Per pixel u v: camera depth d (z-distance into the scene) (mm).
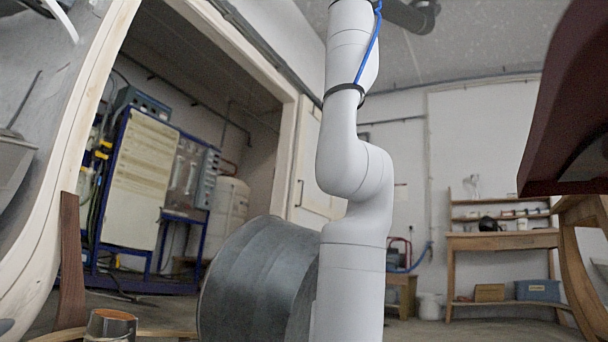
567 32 183
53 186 1119
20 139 1155
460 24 3068
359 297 380
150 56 3949
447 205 3604
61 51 1615
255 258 1067
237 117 5405
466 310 3148
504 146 3488
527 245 2641
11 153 1109
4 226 1130
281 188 2691
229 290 1021
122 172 2639
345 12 526
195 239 3891
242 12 2303
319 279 417
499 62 3526
